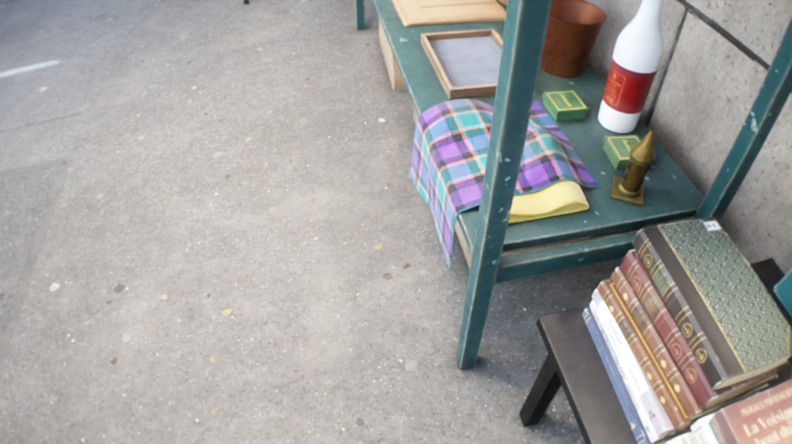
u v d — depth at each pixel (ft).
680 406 1.516
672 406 1.522
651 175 2.658
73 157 4.260
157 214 3.770
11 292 3.168
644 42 2.481
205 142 4.406
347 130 4.541
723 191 2.266
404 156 4.299
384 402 2.792
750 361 1.321
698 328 1.415
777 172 2.328
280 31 5.959
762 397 1.307
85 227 3.650
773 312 1.440
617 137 2.755
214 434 2.600
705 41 2.689
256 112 4.733
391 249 3.587
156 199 3.886
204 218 3.753
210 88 5.046
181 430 2.599
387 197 3.950
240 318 3.149
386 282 3.386
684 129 3.045
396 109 4.784
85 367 2.817
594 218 2.420
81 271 3.346
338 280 3.387
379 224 3.751
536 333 3.127
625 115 2.809
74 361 2.838
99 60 5.586
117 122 4.641
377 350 3.028
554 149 2.598
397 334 3.110
